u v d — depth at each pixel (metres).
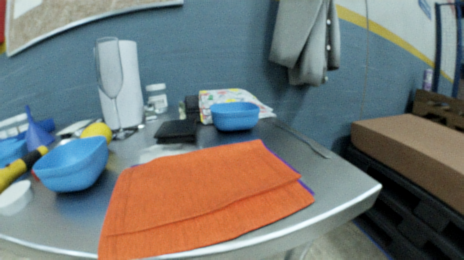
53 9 0.299
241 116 0.293
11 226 0.058
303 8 0.450
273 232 0.111
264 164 0.190
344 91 0.812
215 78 0.623
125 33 0.466
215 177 0.169
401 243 0.464
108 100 0.340
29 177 0.142
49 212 0.099
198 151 0.211
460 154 0.339
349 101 0.848
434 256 0.289
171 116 0.458
